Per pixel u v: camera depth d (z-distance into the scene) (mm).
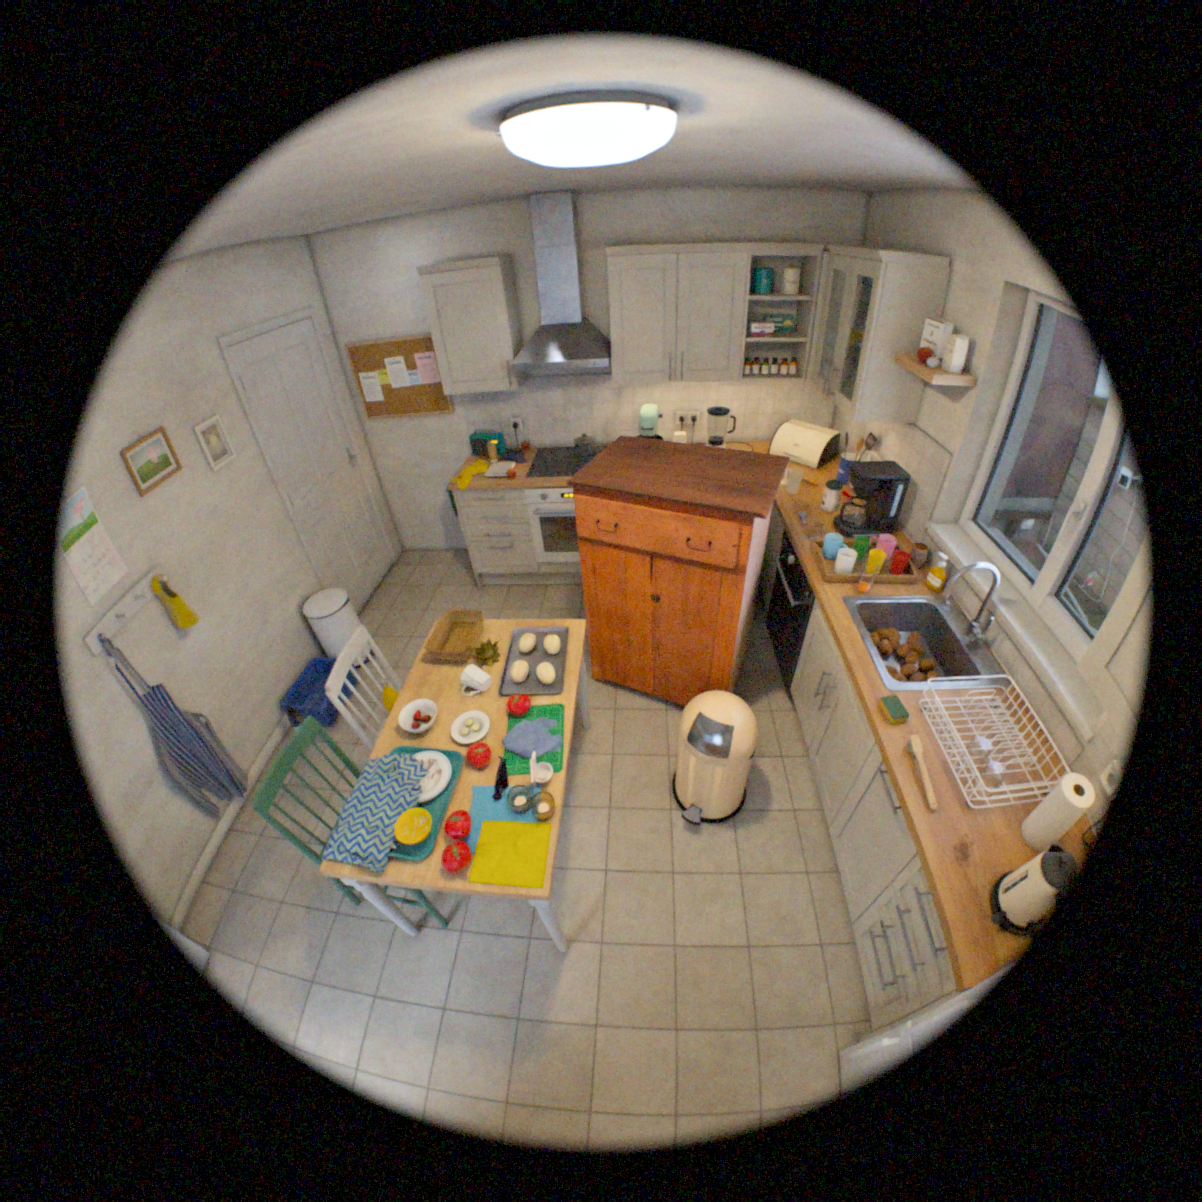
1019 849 1150
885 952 1407
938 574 1999
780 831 2163
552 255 2657
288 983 1699
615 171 1845
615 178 2085
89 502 1558
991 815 1243
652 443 2419
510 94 701
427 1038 1576
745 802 2291
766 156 1490
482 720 1820
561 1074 1484
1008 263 1459
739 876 2019
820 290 2560
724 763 1930
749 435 3470
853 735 1795
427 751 1702
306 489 3010
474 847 1447
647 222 2705
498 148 1175
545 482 3142
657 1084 1442
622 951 1817
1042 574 1610
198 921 1859
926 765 1397
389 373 3341
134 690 1744
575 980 1740
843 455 2863
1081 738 1265
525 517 3361
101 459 1604
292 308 2747
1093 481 1313
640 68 604
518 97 725
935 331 1879
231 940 1814
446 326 2853
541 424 3525
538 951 1830
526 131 799
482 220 2740
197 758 2082
